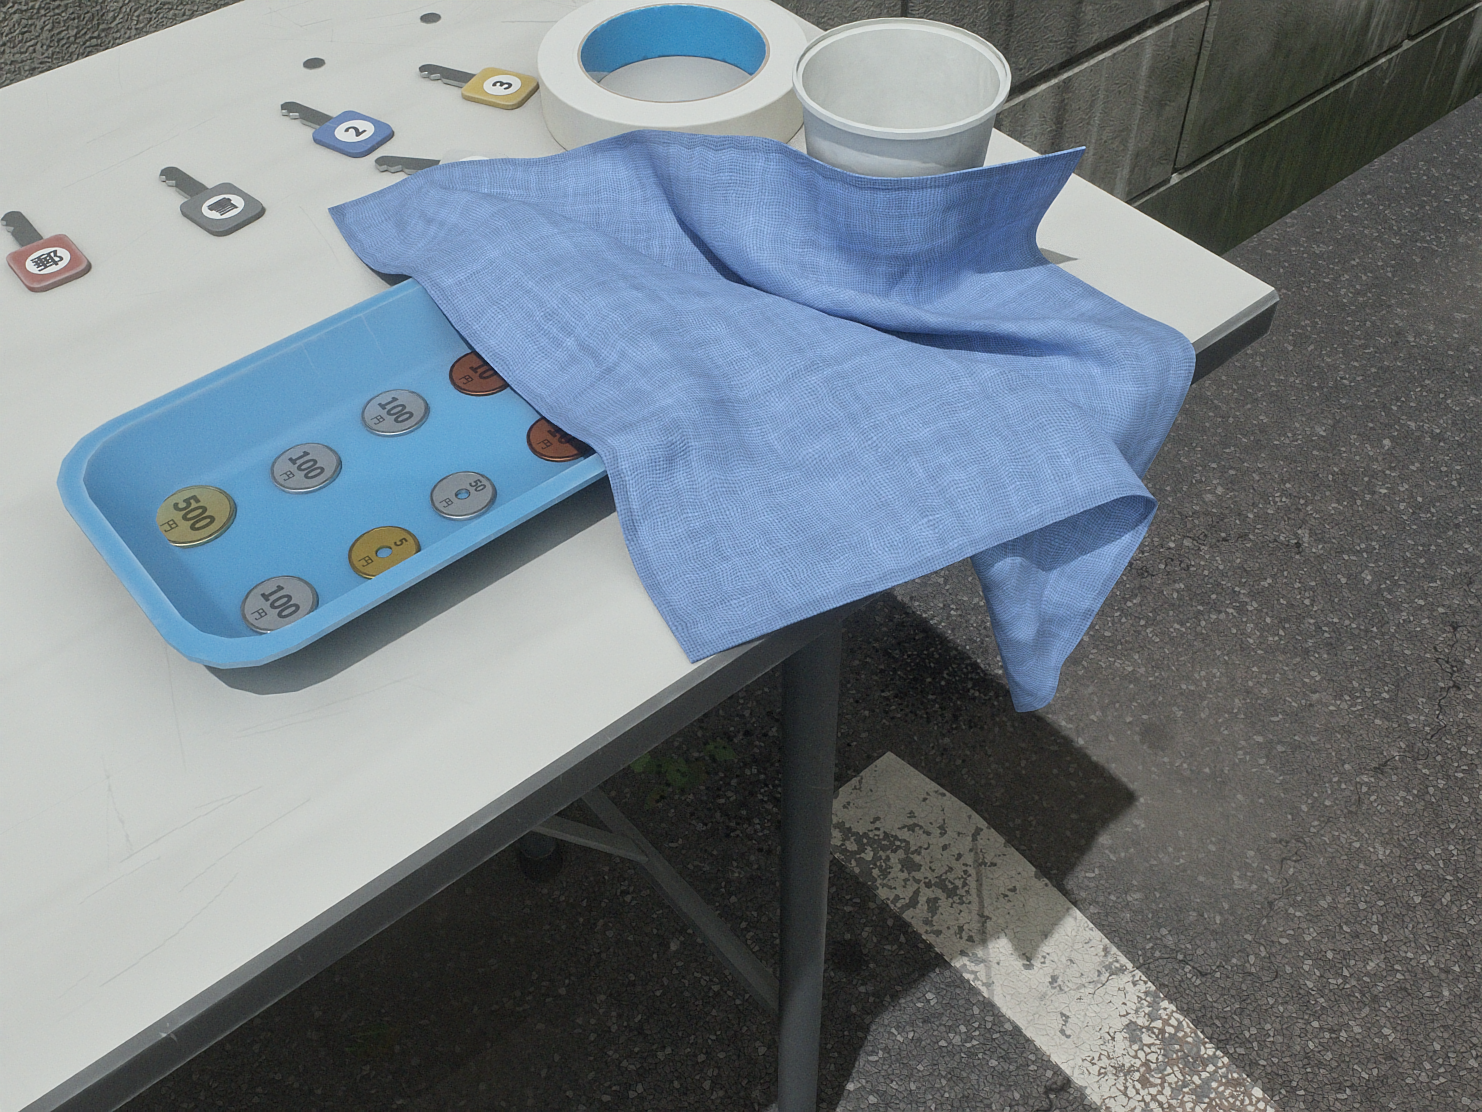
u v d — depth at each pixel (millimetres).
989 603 530
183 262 582
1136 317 549
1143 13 1347
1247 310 555
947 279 553
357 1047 1108
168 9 778
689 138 555
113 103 659
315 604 460
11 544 485
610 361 508
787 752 686
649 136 576
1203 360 550
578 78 621
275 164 626
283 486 494
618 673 447
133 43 693
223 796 420
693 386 492
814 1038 894
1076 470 502
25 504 497
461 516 484
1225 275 568
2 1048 372
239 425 502
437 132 640
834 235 536
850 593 466
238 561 474
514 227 548
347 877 402
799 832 727
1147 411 531
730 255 547
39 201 611
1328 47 1606
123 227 598
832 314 540
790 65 625
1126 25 1340
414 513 487
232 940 391
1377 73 1714
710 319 523
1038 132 1347
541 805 430
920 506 486
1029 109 1318
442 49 685
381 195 608
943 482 490
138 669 450
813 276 543
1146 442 545
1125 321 545
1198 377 555
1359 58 1666
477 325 525
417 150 631
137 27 773
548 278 530
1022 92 1304
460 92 661
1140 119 1444
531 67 674
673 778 1260
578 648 453
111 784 423
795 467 498
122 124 648
